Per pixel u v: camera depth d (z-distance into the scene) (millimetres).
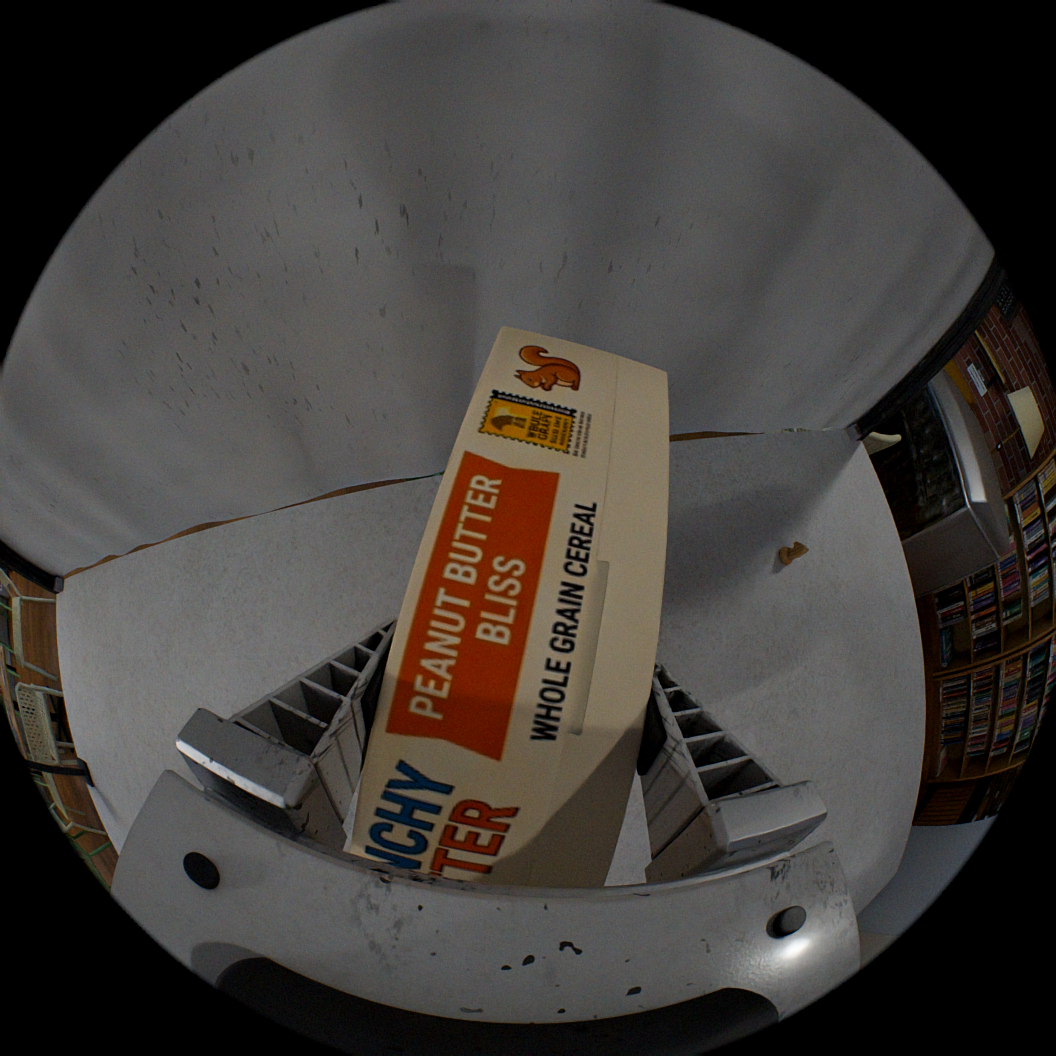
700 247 226
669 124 119
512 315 283
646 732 84
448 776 75
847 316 296
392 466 453
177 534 1185
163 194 58
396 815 69
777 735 415
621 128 126
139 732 305
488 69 77
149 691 336
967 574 797
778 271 249
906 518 939
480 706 82
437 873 64
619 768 80
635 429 118
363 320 242
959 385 874
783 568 499
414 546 459
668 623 457
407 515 470
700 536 500
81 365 112
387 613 430
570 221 200
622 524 104
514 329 128
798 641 464
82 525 272
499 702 83
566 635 91
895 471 1043
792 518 530
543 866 68
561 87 94
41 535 207
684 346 347
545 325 298
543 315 287
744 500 528
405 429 388
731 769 64
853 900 255
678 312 300
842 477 580
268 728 61
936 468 776
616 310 300
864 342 347
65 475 182
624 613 95
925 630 1387
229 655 384
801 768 398
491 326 293
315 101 63
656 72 73
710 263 241
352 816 341
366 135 104
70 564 334
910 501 925
